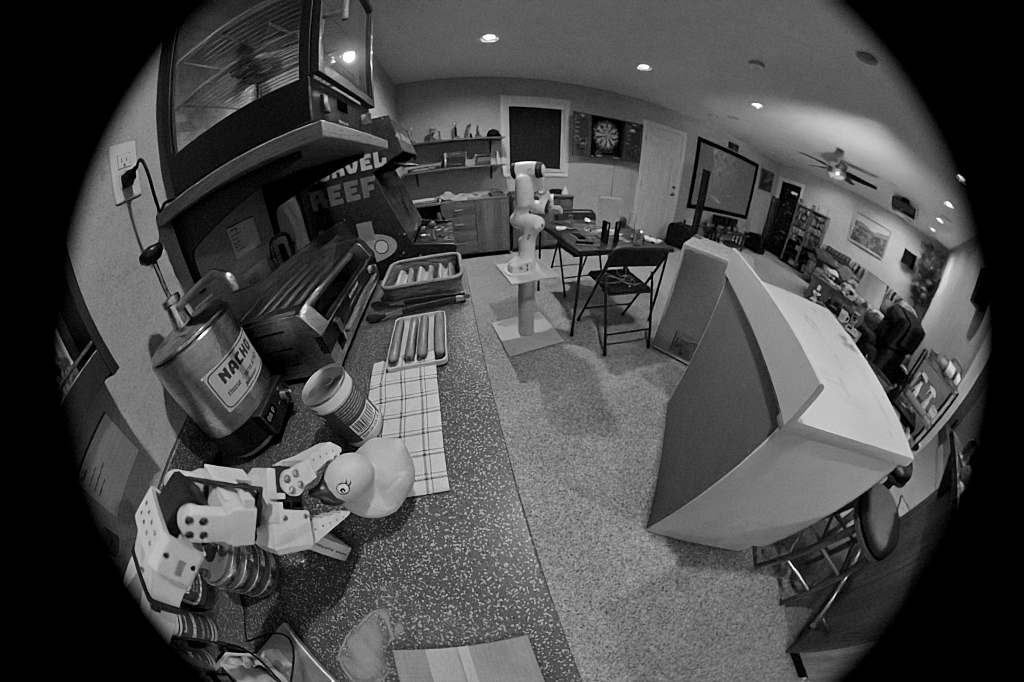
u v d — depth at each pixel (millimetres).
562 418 1444
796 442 366
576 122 2774
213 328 209
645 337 2032
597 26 1010
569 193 3551
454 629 165
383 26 802
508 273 1678
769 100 1207
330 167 517
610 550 866
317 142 239
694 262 1402
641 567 784
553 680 117
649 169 3543
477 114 2569
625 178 3564
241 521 74
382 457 234
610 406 1501
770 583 531
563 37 1252
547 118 2806
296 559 186
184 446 183
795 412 330
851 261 2614
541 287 2702
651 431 1343
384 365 485
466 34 1170
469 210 2979
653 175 3613
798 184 3496
